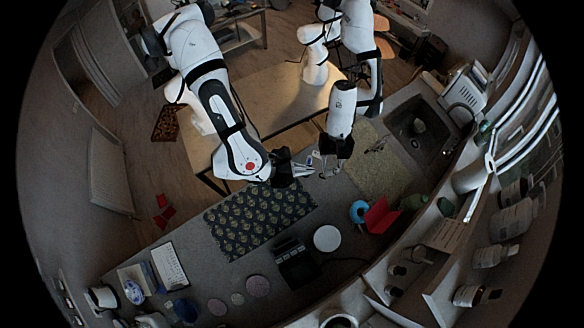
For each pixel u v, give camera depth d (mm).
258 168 464
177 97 613
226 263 681
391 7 2159
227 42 2300
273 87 1067
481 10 647
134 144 1906
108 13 881
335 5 460
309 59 942
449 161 870
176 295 596
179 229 726
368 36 466
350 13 436
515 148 327
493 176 203
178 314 510
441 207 562
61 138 603
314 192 808
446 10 1404
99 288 404
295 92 1052
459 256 158
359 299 478
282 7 3145
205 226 739
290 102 1022
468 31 1295
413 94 1068
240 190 806
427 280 303
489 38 930
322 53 871
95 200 916
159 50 329
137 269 618
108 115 2140
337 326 362
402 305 290
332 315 385
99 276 560
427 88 1111
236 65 2399
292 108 1005
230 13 1749
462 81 760
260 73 1118
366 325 409
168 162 1817
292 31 2792
